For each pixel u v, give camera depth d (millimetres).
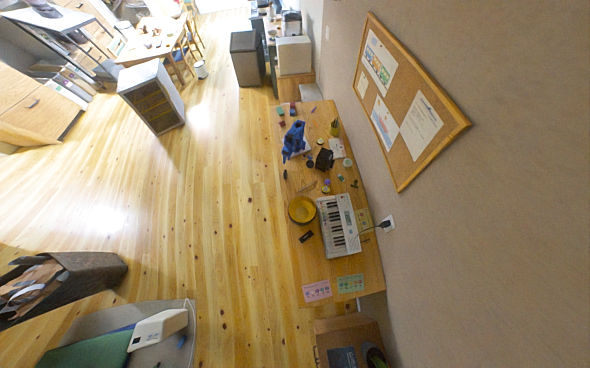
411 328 732
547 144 306
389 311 914
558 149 300
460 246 463
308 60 1850
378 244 1066
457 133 417
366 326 1067
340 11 969
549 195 314
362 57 860
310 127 1458
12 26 2640
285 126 1473
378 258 1032
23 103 2363
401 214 795
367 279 984
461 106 409
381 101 802
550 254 330
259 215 1929
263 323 1468
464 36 387
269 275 1672
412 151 644
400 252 806
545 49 305
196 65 2737
